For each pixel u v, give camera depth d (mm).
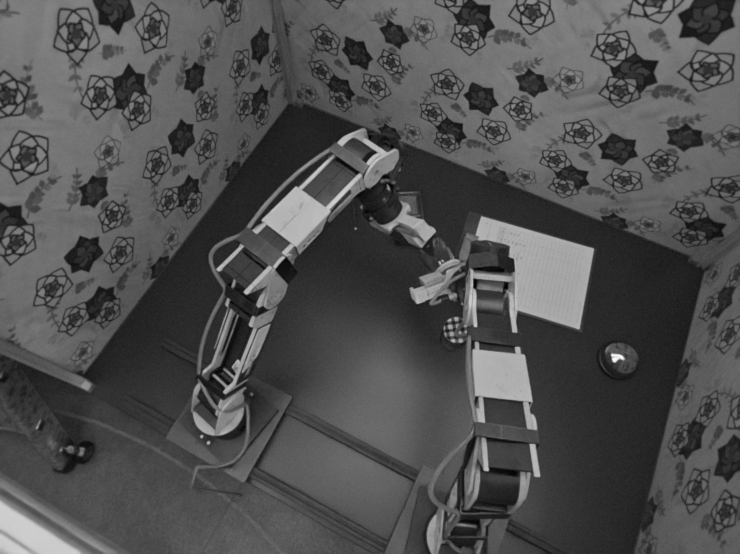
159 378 1076
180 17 905
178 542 1662
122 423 1822
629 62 879
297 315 1139
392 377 1080
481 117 1144
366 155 763
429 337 1119
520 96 1046
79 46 747
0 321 823
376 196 846
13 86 682
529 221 1248
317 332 1122
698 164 985
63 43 722
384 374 1083
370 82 1214
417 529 920
